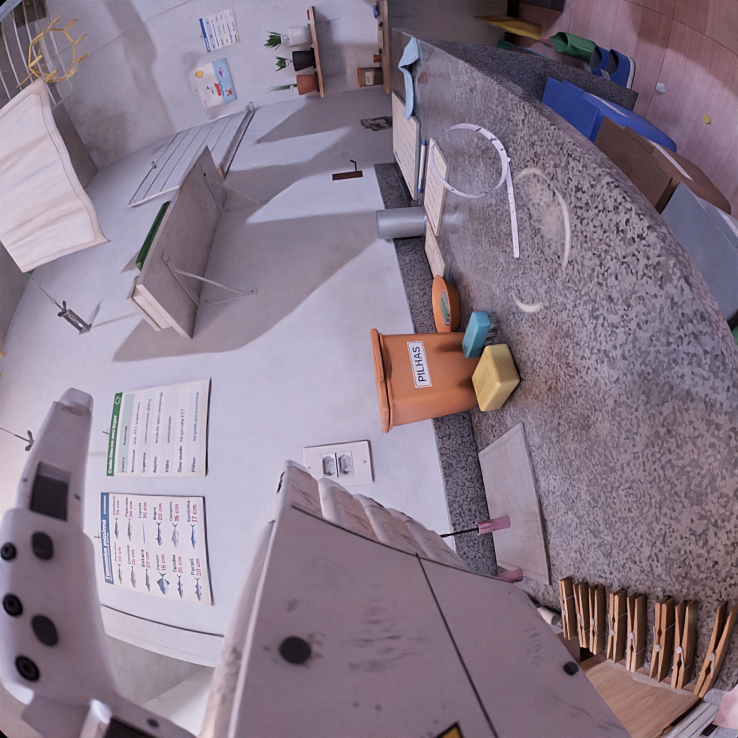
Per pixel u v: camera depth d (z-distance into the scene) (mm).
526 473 347
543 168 221
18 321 829
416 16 972
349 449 572
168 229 598
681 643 73
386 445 584
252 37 979
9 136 175
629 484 173
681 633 77
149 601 444
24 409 642
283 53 1118
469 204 415
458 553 477
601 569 192
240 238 845
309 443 591
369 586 54
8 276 793
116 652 908
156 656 1206
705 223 322
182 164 1140
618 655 129
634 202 140
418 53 418
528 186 255
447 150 444
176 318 636
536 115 200
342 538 67
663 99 466
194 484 559
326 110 1260
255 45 1031
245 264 796
